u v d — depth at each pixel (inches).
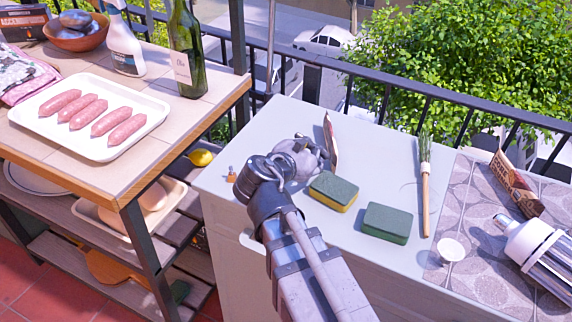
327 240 31.07
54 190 49.46
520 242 27.81
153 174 35.32
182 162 54.48
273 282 20.04
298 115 42.85
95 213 47.34
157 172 35.76
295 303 18.31
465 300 27.74
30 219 61.51
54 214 47.35
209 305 61.92
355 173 36.60
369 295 33.81
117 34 41.46
